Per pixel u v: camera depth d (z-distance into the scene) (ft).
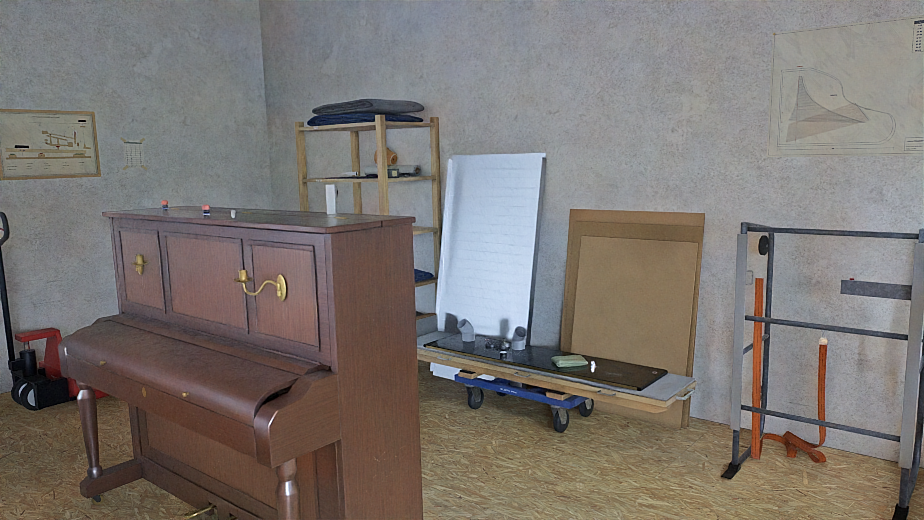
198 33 17.796
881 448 10.720
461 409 13.293
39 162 15.168
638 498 9.700
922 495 9.579
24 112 14.870
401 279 7.617
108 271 16.505
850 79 10.320
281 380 6.895
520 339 13.039
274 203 19.858
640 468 10.619
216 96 18.319
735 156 11.531
